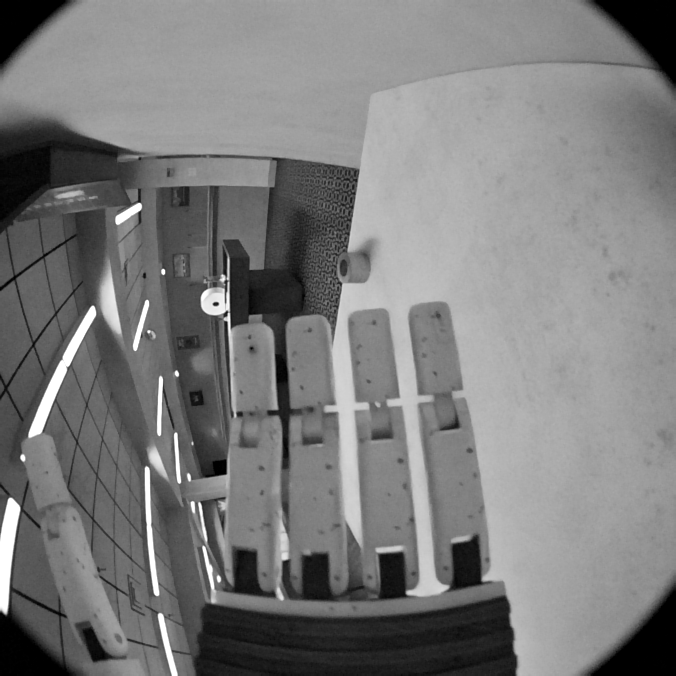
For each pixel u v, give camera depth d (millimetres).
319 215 2575
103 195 977
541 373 143
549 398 138
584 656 72
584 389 118
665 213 68
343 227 2197
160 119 387
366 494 74
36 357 1793
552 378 136
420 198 218
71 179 490
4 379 1284
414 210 226
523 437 154
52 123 247
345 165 1525
